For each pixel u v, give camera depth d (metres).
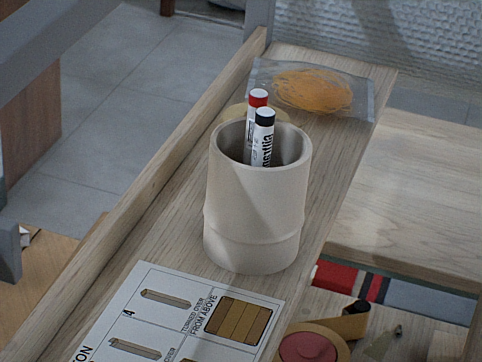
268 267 0.799
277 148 0.818
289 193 0.763
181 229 0.845
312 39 1.243
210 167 0.774
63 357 0.703
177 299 0.767
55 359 0.701
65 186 2.831
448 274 1.384
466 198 1.549
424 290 1.828
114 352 0.712
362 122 1.026
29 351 0.682
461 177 1.600
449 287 1.432
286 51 1.152
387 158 1.631
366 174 1.584
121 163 2.956
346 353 1.196
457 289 1.429
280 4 1.221
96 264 0.774
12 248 0.419
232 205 0.766
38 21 0.589
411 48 1.196
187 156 0.943
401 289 1.825
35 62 0.583
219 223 0.785
